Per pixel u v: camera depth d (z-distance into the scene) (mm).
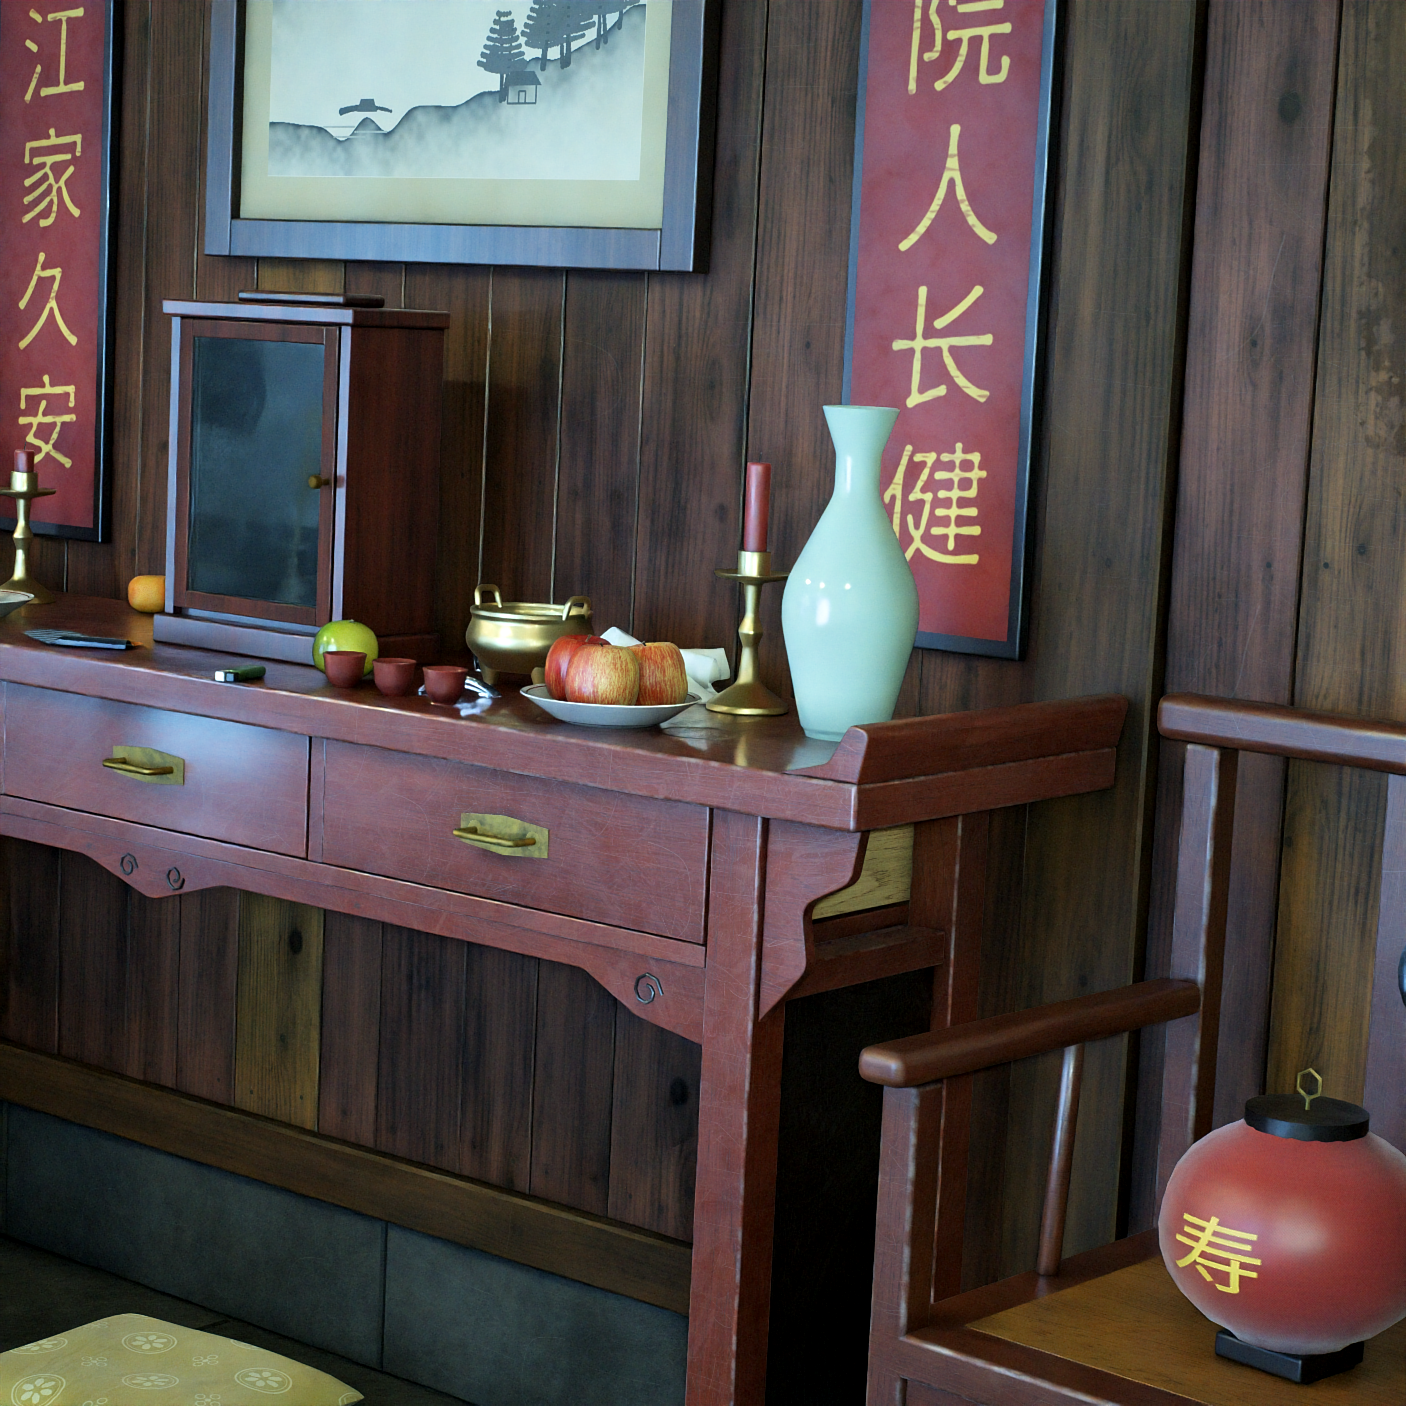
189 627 3536
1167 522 3048
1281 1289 2459
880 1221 2615
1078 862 3126
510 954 3677
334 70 3746
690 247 3385
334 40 3742
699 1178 2919
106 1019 4174
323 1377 3708
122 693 3364
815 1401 3061
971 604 3193
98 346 4056
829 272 3305
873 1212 3102
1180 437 3044
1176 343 3021
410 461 3442
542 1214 3643
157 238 3995
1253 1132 2532
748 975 2863
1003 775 2917
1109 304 3057
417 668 3443
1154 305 3024
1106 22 3036
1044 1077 3171
